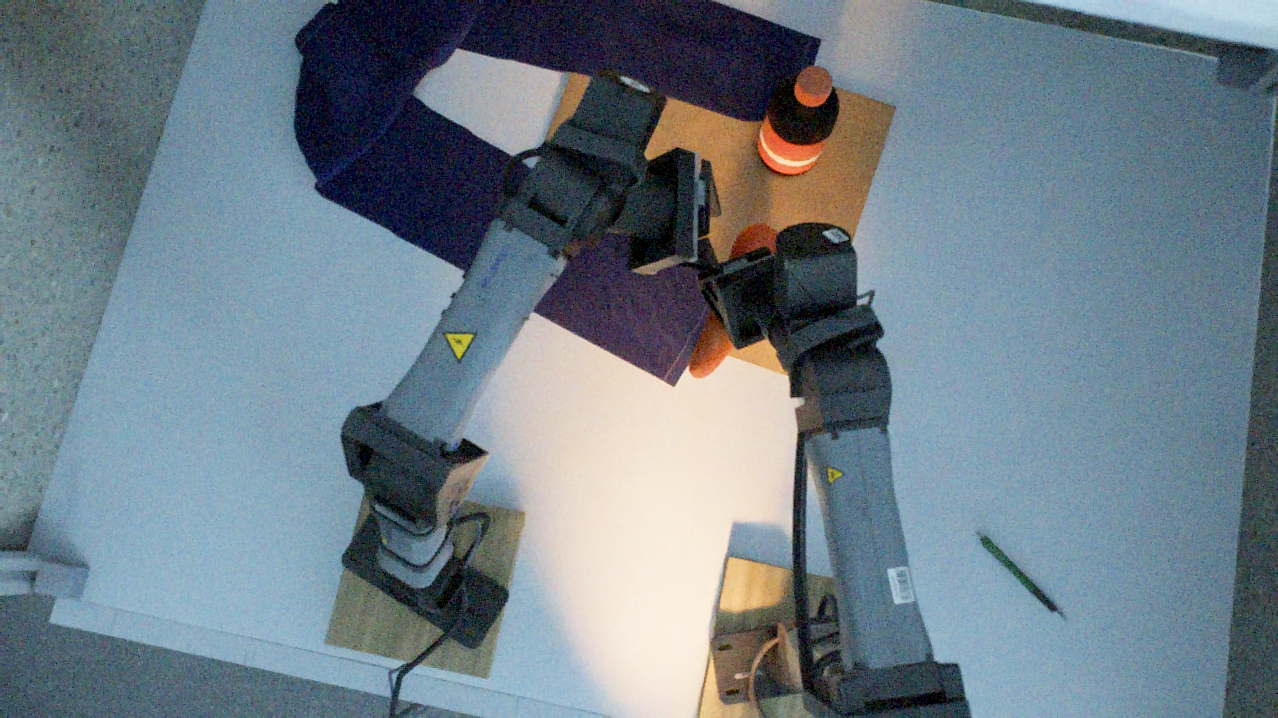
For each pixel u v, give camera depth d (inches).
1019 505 47.78
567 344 49.05
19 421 44.26
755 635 45.42
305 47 50.54
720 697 44.86
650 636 46.34
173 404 48.19
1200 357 49.36
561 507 47.47
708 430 48.30
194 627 46.25
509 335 30.33
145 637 46.14
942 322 49.54
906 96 51.93
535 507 47.45
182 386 48.38
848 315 31.69
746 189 50.62
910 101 51.88
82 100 43.99
